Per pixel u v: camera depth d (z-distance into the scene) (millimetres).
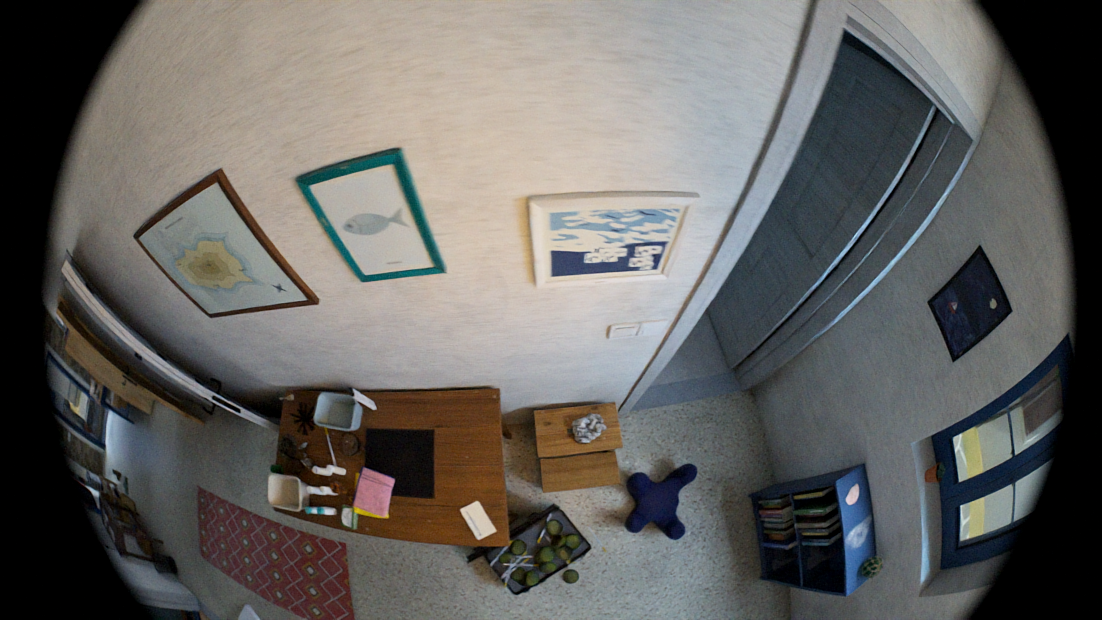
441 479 994
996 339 280
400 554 1342
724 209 560
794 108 353
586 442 1382
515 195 501
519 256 626
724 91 356
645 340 1019
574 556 1311
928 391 600
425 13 242
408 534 865
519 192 497
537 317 827
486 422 1122
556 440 1404
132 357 802
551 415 1471
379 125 355
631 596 1248
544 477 1487
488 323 828
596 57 321
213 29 115
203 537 929
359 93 307
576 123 403
